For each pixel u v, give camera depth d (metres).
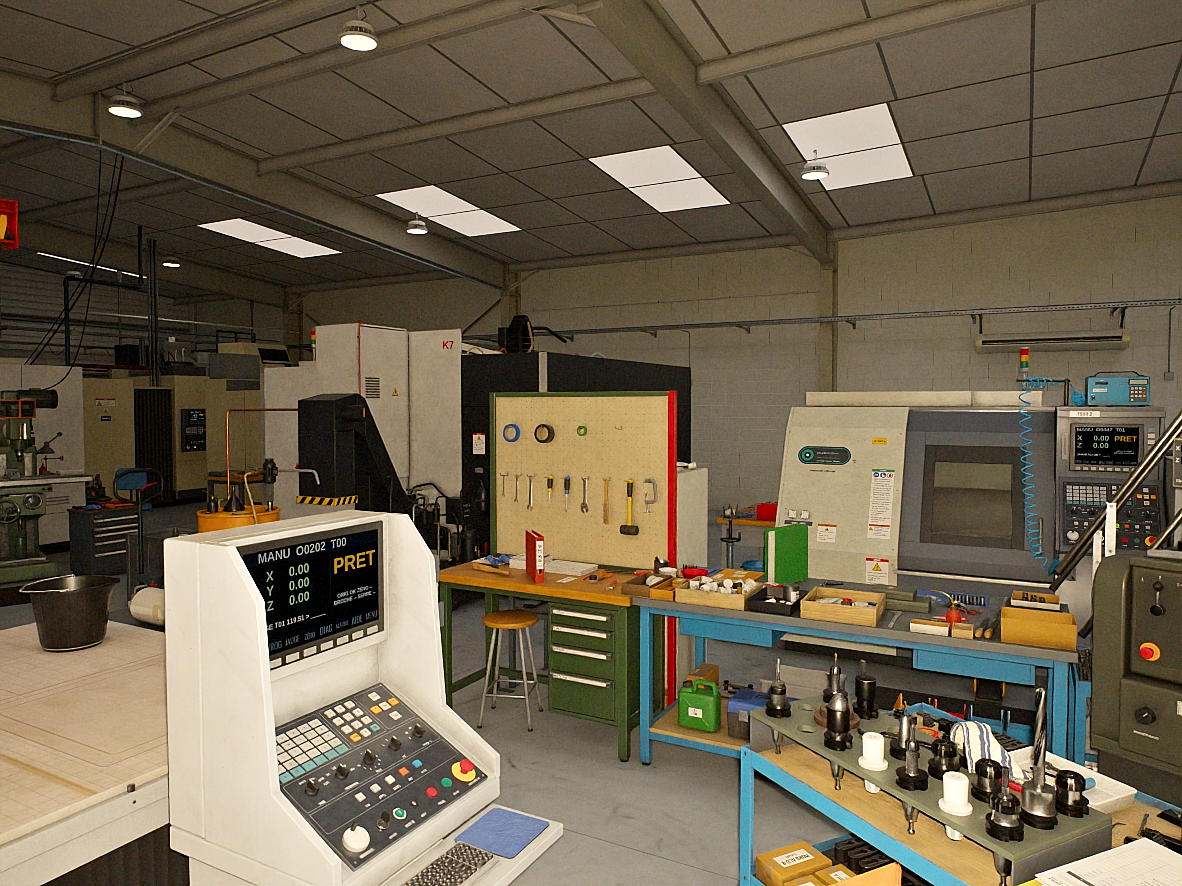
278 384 8.043
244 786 1.837
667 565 4.382
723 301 13.519
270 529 2.094
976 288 11.666
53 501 9.708
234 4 6.506
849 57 7.250
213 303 19.848
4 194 12.090
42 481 8.360
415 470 7.998
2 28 6.762
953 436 5.514
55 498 9.733
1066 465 5.086
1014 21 6.663
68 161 10.561
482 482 7.605
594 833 3.394
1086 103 8.108
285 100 8.480
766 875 2.022
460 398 7.698
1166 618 2.756
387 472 7.038
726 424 13.565
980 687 4.967
